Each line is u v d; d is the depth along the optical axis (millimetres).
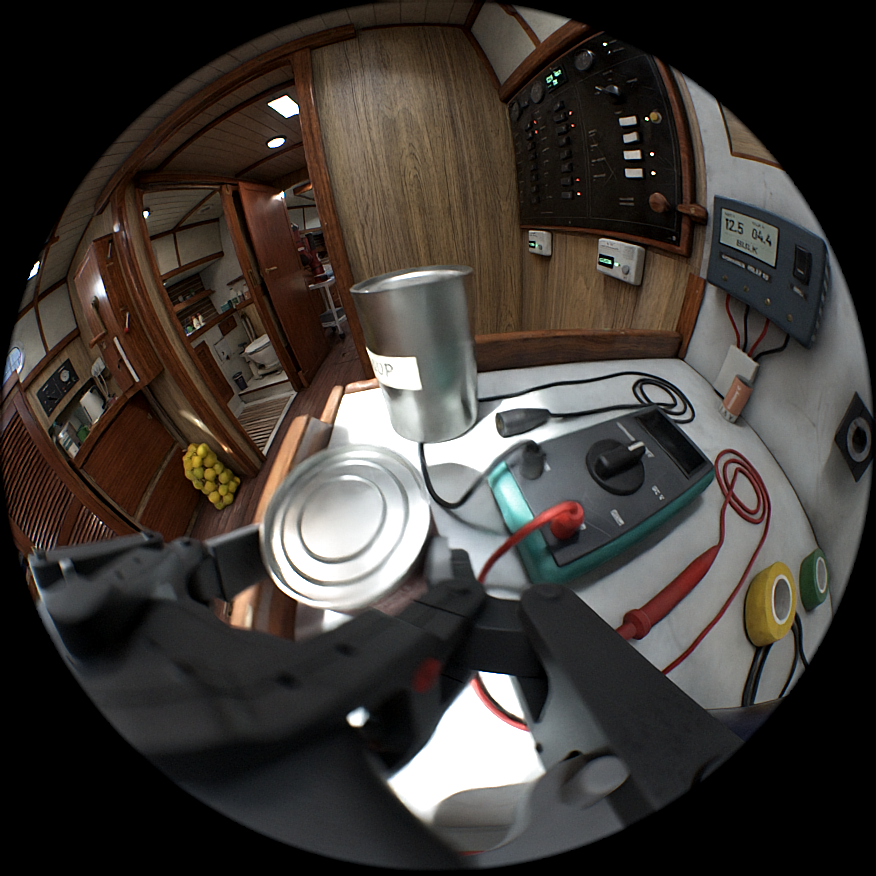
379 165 443
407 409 166
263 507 120
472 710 67
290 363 1813
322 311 2978
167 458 946
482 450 177
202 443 1035
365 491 96
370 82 201
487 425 194
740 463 116
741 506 93
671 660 55
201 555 51
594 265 374
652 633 71
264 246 1234
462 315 130
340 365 2172
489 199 544
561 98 136
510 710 64
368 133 355
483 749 50
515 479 120
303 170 1188
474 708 68
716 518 99
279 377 1961
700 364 209
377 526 85
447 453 179
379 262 670
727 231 76
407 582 76
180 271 1106
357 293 118
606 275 351
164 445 923
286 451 151
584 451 125
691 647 53
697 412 170
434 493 152
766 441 115
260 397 1982
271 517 89
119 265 301
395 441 195
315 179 420
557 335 228
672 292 220
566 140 219
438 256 675
